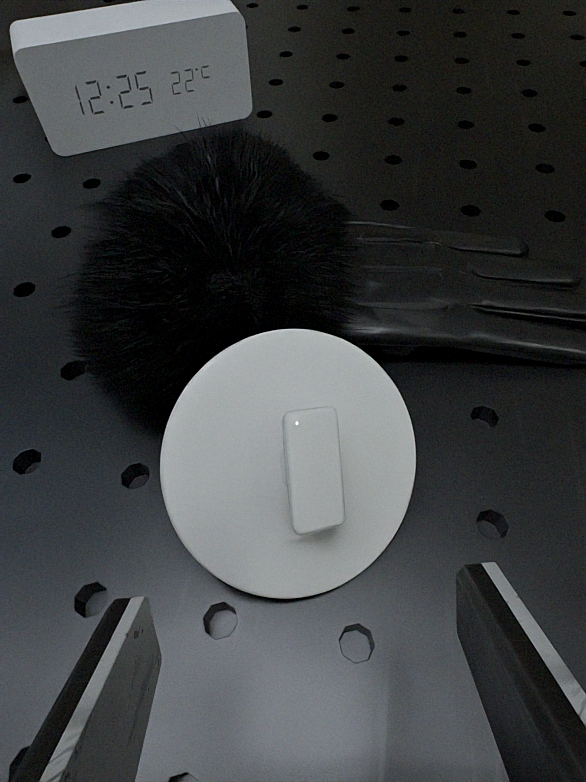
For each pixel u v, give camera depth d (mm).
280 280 216
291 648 188
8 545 213
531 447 232
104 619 113
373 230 285
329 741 172
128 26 337
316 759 169
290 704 178
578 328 260
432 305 254
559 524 212
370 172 358
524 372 256
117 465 232
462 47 464
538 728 79
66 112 357
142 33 338
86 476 230
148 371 208
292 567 190
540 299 263
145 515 219
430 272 264
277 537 187
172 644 190
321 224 255
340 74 441
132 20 342
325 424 175
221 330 202
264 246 220
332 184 351
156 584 202
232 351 186
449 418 242
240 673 184
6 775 169
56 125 361
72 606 198
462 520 214
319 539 192
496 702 98
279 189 251
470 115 397
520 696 85
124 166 370
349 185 350
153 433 242
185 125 392
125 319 209
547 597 196
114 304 215
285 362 190
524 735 85
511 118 393
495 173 353
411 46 468
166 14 347
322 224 245
